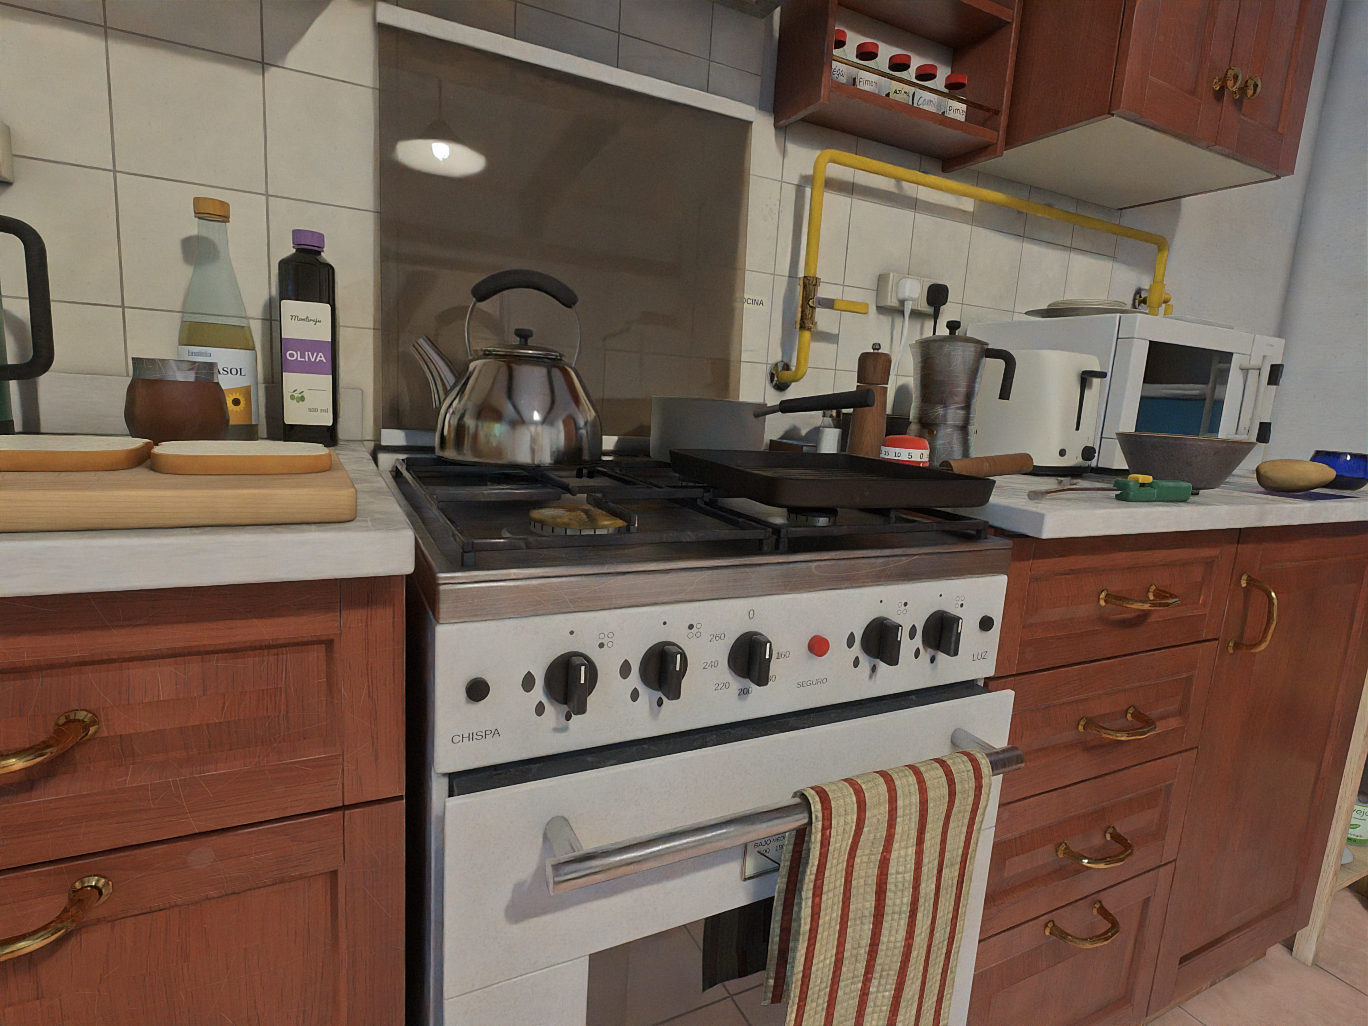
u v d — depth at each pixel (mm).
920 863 587
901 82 1128
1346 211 1844
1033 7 1193
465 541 492
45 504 374
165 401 661
